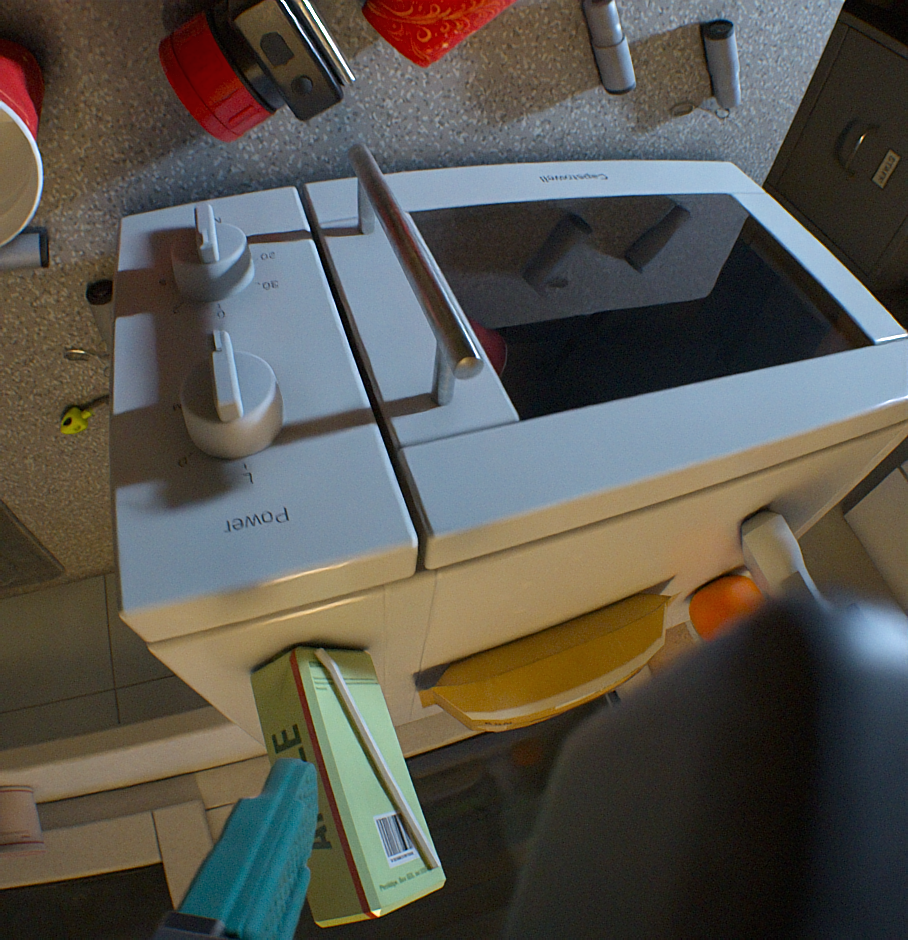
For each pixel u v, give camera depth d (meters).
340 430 0.239
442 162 0.381
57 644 0.587
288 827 0.126
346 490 0.224
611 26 0.309
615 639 0.371
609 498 0.242
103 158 0.294
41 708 0.544
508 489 0.231
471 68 0.330
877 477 0.850
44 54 0.234
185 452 0.226
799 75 0.394
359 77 0.313
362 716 0.252
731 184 0.409
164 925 0.086
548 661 0.363
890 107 0.911
